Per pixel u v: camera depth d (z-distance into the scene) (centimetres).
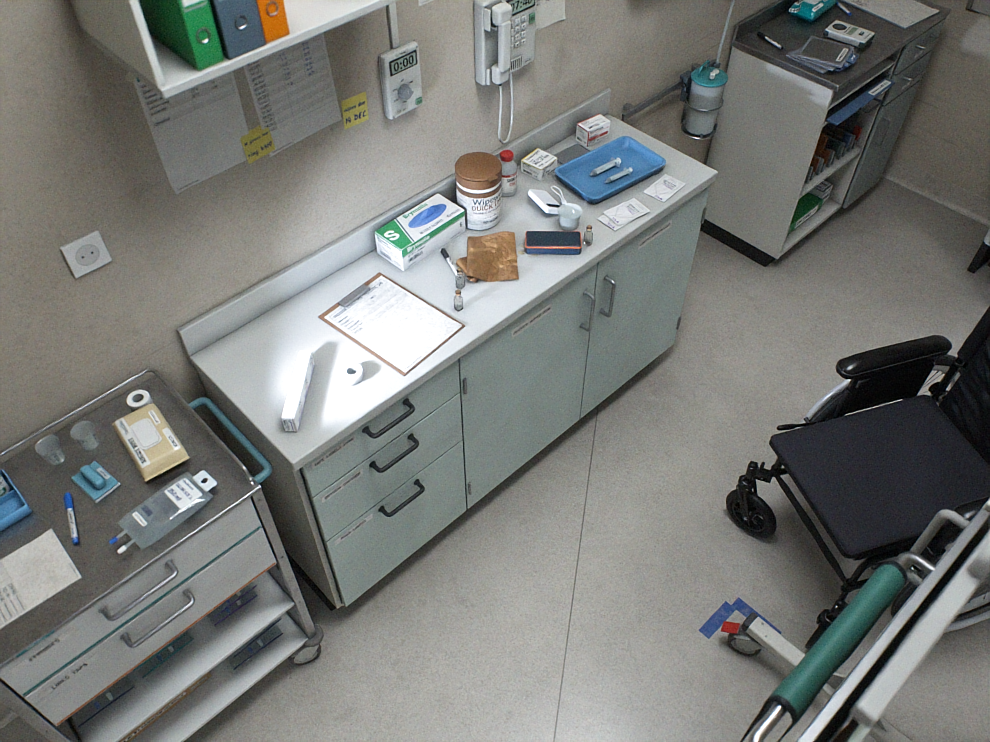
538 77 251.0
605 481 294.5
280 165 202.3
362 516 229.3
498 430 258.1
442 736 238.9
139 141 173.6
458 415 235.4
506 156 245.6
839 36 312.4
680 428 309.4
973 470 232.3
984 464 233.7
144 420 191.1
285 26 148.9
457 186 237.4
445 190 246.9
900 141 394.0
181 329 207.3
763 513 267.4
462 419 238.8
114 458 190.7
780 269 365.1
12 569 172.5
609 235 242.6
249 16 142.6
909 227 382.5
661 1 272.9
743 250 370.0
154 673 212.6
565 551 276.8
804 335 339.3
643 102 291.0
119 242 183.4
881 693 97.7
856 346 335.0
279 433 197.2
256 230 208.2
